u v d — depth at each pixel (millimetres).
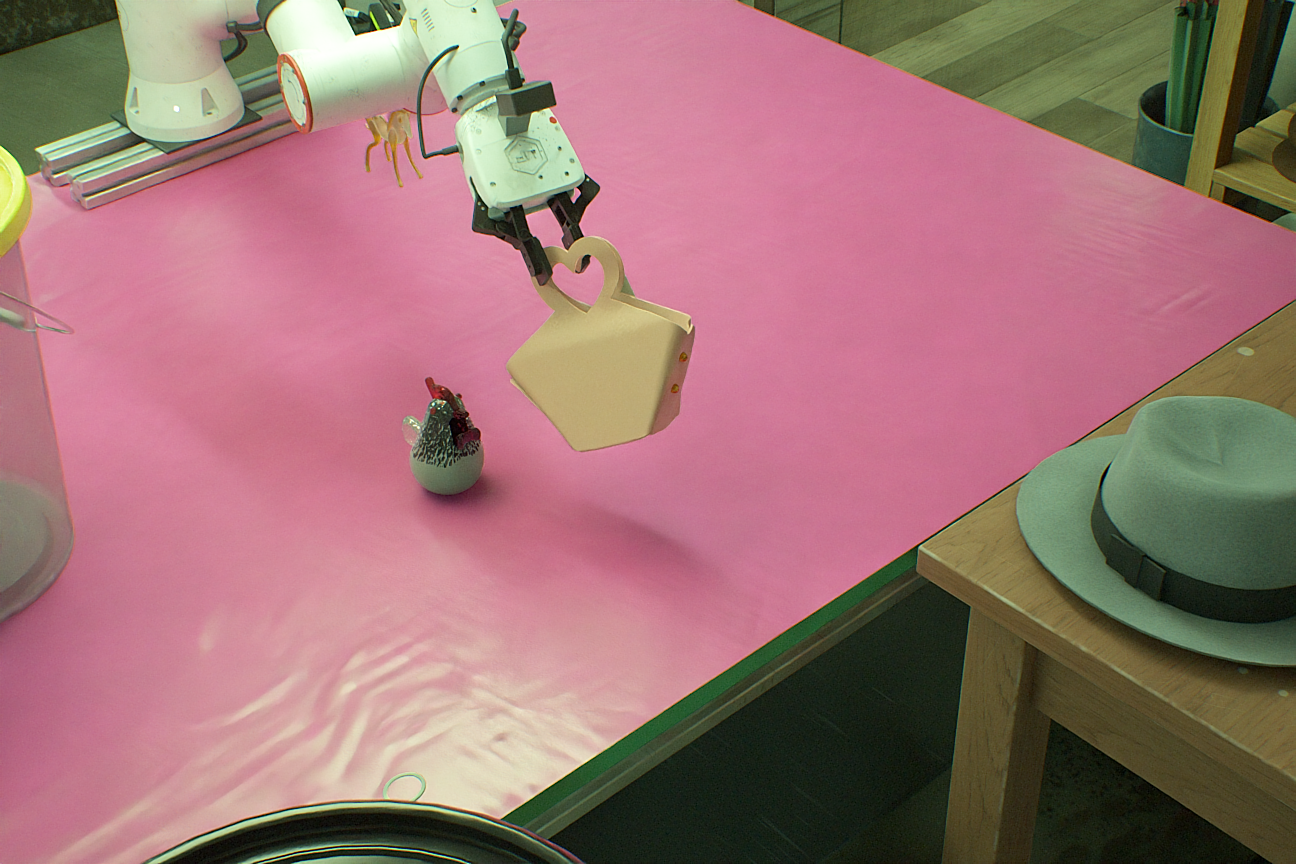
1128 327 2087
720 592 1746
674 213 2313
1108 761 2520
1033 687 1638
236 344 2099
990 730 1677
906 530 1813
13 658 1697
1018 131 2463
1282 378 1772
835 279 2182
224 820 1536
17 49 4368
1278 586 1481
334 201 2354
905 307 2131
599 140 2471
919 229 2269
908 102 2537
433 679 1661
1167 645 1485
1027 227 2266
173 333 2119
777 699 2292
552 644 1694
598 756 1587
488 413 1983
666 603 1735
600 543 1807
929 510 1837
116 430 1972
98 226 2314
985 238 2248
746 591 1746
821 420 1960
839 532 1812
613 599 1741
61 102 4158
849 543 1799
